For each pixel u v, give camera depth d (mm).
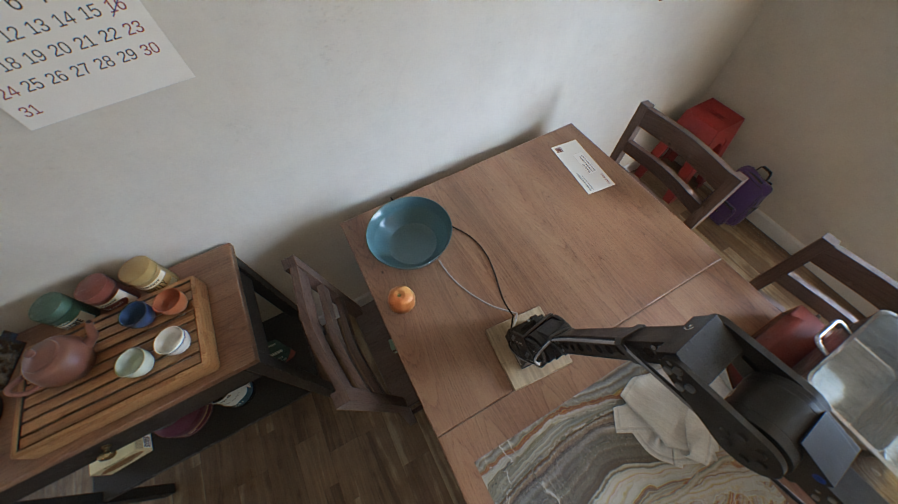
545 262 979
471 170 1176
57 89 573
